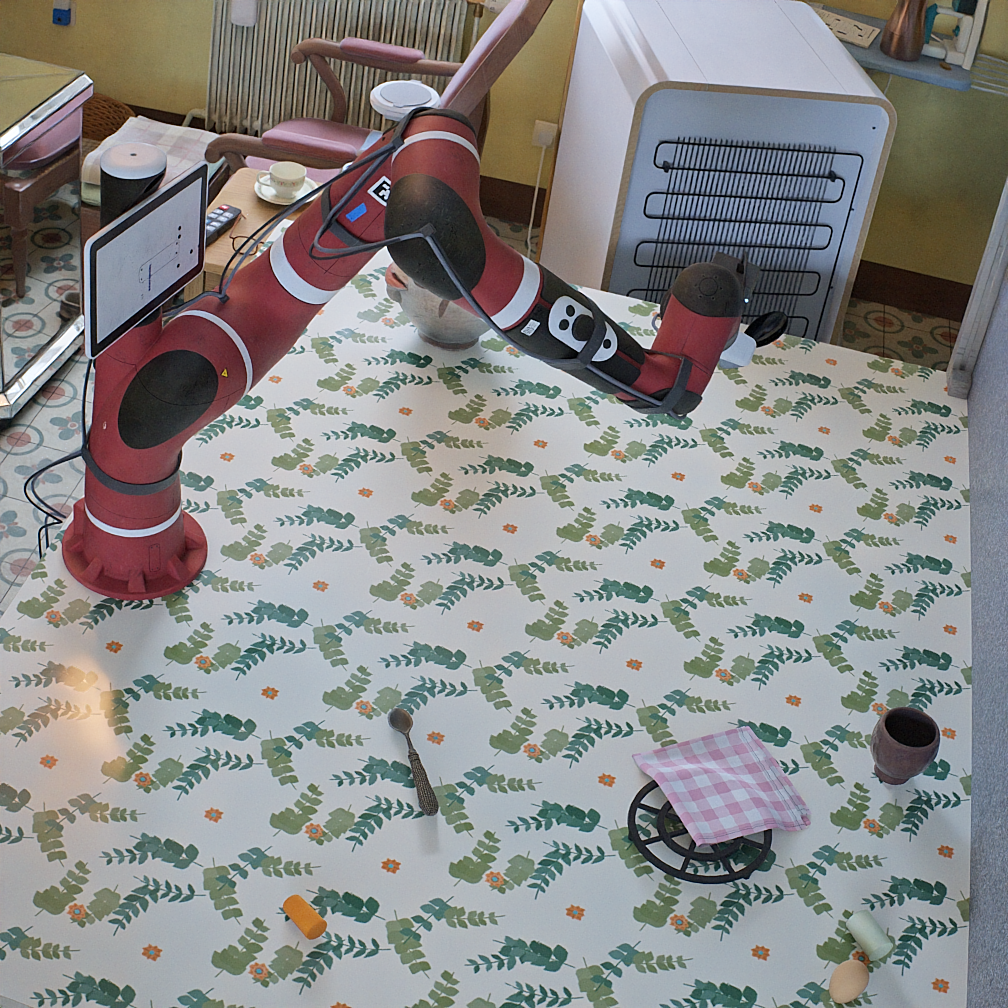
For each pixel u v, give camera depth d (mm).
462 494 2395
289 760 1899
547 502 2417
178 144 4056
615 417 2631
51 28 4603
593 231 3317
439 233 1752
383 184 1915
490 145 4641
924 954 1814
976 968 1763
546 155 4636
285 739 1927
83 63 4655
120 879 1690
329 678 2030
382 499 2351
